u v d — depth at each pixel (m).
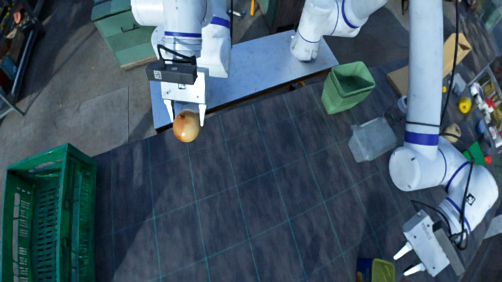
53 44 1.848
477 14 3.294
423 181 0.403
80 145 1.423
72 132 1.460
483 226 0.614
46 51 1.803
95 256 0.507
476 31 2.982
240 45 1.118
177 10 0.383
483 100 1.639
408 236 0.435
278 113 0.751
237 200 0.611
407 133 0.448
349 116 0.774
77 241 0.450
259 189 0.630
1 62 1.323
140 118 1.562
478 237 0.595
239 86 0.998
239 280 0.524
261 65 1.068
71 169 0.488
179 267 0.523
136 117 1.562
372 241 0.587
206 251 0.546
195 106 0.931
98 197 0.574
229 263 0.539
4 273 0.318
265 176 0.649
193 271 0.522
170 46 0.413
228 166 0.652
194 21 0.409
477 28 3.071
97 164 0.616
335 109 0.725
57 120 1.490
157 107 0.913
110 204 0.570
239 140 0.694
